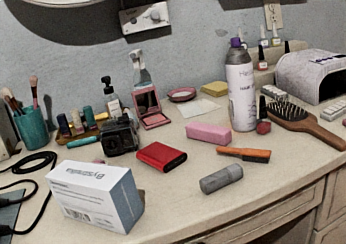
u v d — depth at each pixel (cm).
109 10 69.6
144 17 69.8
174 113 68.2
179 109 69.6
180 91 79.4
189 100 74.7
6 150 60.3
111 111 67.4
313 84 55.2
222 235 38.0
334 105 51.3
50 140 67.2
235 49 47.1
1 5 59.5
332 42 95.2
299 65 61.1
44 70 69.6
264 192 35.9
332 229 49.6
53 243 32.9
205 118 62.1
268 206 38.9
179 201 37.9
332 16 91.3
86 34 70.0
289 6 84.5
